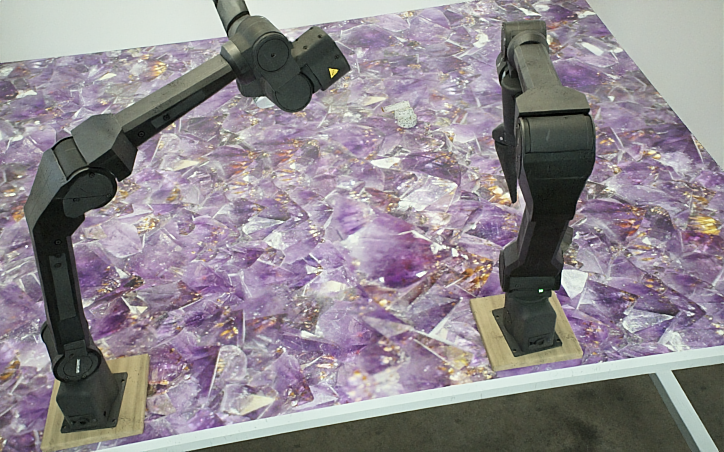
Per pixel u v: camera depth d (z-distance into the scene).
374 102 1.745
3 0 1.887
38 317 1.343
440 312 1.276
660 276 1.298
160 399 1.196
